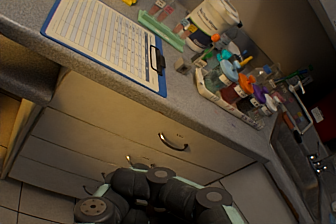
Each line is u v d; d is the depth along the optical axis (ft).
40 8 1.442
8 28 1.237
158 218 0.566
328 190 4.510
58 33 1.443
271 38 3.996
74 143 2.424
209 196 0.485
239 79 2.432
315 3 2.804
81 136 2.333
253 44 4.002
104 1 2.036
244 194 3.279
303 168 4.186
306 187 4.185
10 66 1.624
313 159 4.179
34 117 2.127
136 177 0.555
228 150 2.760
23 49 1.780
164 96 1.929
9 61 1.634
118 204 0.537
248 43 3.982
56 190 3.420
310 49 4.200
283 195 2.953
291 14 3.601
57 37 1.421
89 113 2.071
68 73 1.713
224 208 0.449
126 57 1.832
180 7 3.317
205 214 0.448
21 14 1.298
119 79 1.694
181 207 0.497
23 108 3.121
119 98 1.955
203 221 0.439
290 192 2.895
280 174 2.901
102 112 2.074
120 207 0.538
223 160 2.947
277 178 2.923
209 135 2.325
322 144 4.372
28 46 1.371
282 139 4.232
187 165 2.971
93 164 2.800
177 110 2.007
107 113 2.090
